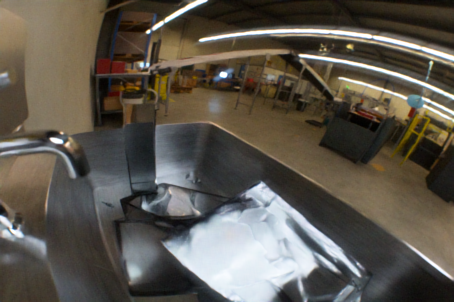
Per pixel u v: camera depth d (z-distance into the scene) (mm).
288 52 3444
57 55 366
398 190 1871
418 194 1847
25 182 146
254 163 370
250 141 2517
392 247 164
